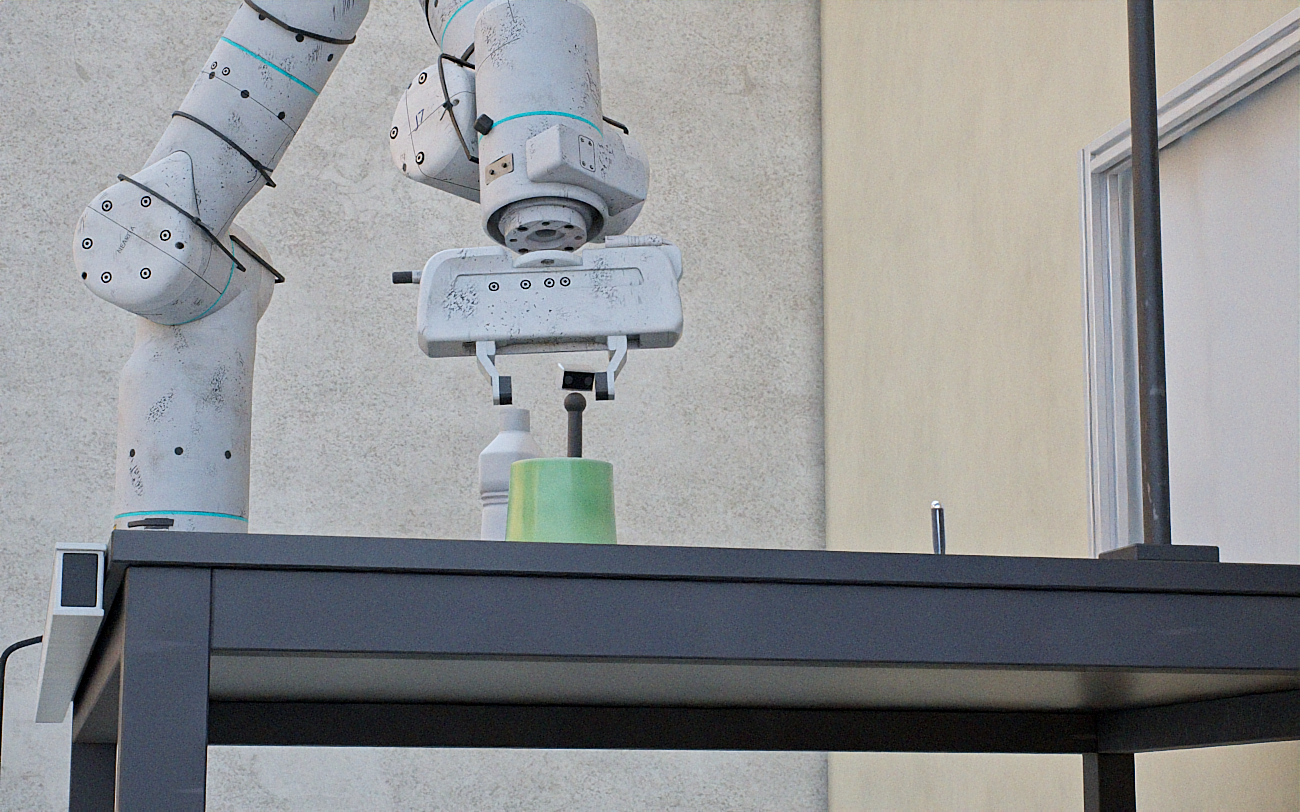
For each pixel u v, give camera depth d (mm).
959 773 4374
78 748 2855
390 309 5050
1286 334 2866
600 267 1942
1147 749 3027
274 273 2472
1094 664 1629
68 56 4982
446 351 1932
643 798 5006
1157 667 1640
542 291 1932
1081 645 1629
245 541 1501
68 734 4770
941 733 3104
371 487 4982
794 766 5089
